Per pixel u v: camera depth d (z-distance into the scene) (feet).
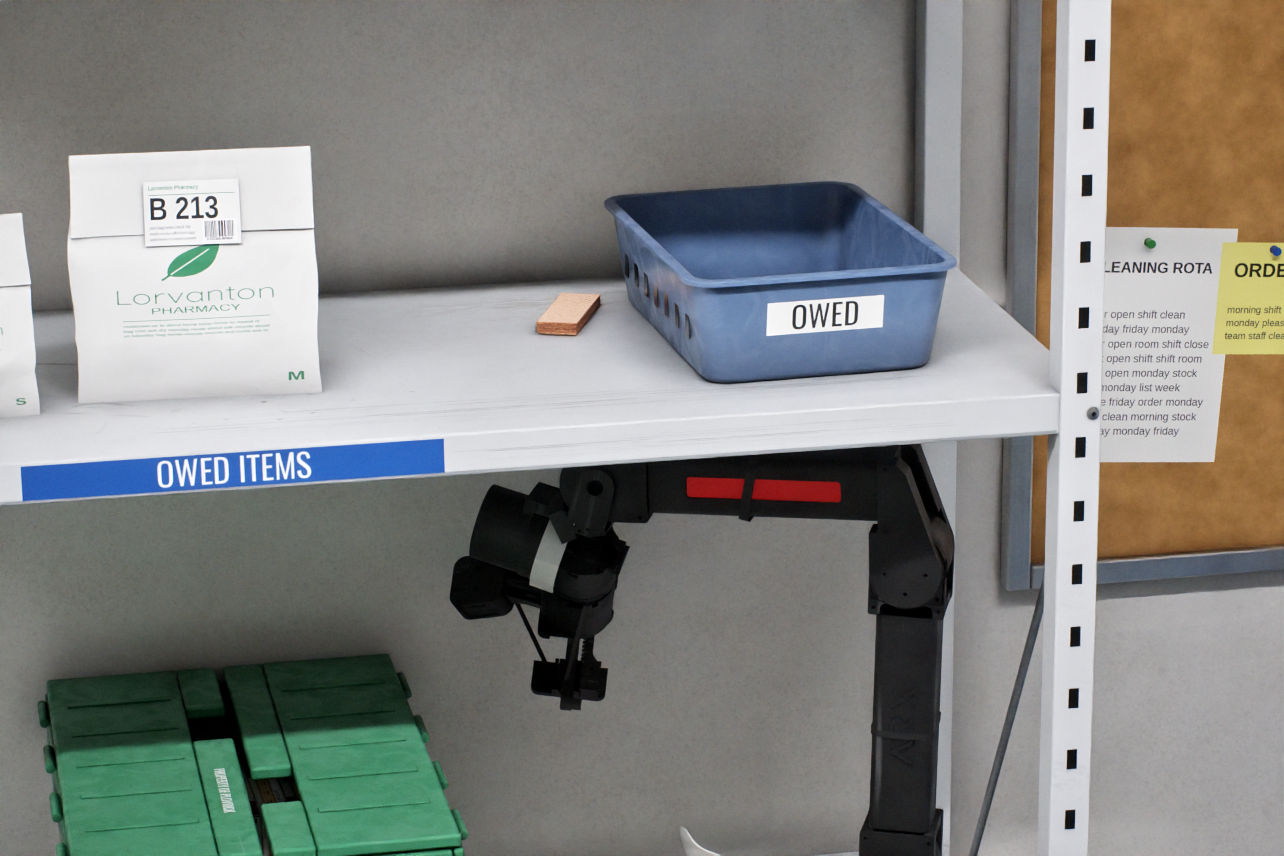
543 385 8.919
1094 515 8.917
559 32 9.721
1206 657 10.642
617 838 10.435
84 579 9.897
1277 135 10.161
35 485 8.375
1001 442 10.316
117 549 9.892
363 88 9.660
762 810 10.500
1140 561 10.427
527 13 9.689
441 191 9.783
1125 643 10.577
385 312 9.587
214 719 9.970
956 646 10.472
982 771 10.604
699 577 10.252
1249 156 10.162
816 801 10.526
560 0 9.697
